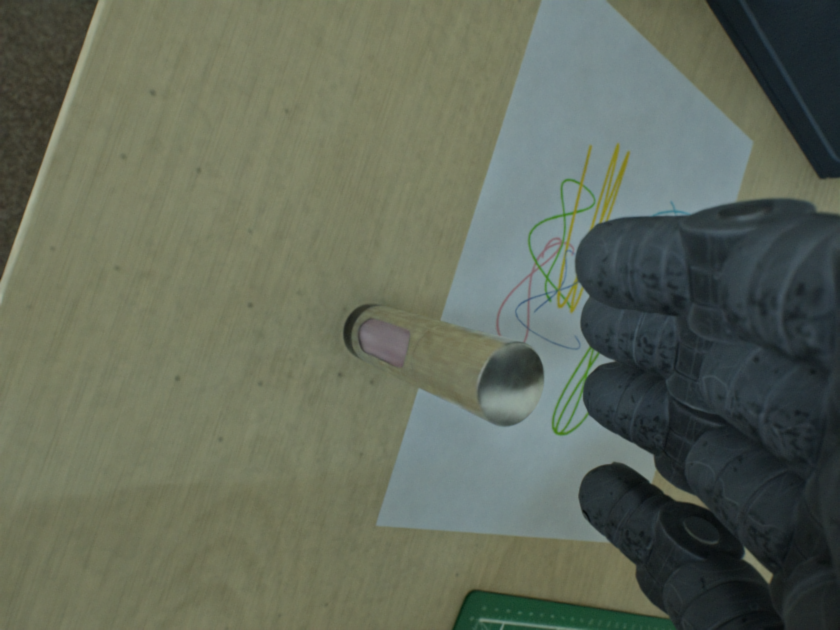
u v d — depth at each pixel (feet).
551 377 1.008
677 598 0.406
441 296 0.854
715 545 0.424
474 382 0.501
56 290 0.587
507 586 1.022
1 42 2.752
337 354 0.773
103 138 0.591
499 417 0.516
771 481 0.351
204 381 0.681
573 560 1.116
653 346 0.384
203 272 0.664
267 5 0.661
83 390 0.613
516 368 0.519
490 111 0.856
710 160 1.179
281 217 0.705
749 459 0.369
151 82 0.608
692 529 0.434
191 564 0.704
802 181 1.401
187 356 0.667
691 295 0.278
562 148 0.946
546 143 0.925
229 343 0.691
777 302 0.217
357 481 0.819
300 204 0.716
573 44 0.928
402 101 0.774
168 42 0.612
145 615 0.682
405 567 0.889
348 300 0.771
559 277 0.985
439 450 0.892
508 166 0.889
